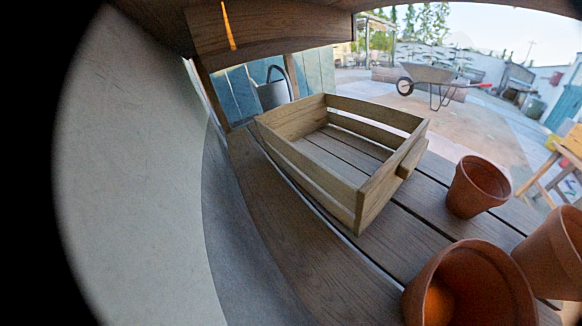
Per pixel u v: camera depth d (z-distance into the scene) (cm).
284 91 57.3
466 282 12.3
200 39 15.2
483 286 9.9
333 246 23.7
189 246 9.2
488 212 24.0
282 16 22.9
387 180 19.2
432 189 31.2
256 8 18.4
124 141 5.5
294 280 19.1
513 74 244.2
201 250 10.6
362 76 387.2
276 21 22.9
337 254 22.5
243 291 12.1
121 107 5.5
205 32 15.1
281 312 15.0
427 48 502.5
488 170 22.3
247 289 13.1
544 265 7.2
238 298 10.3
